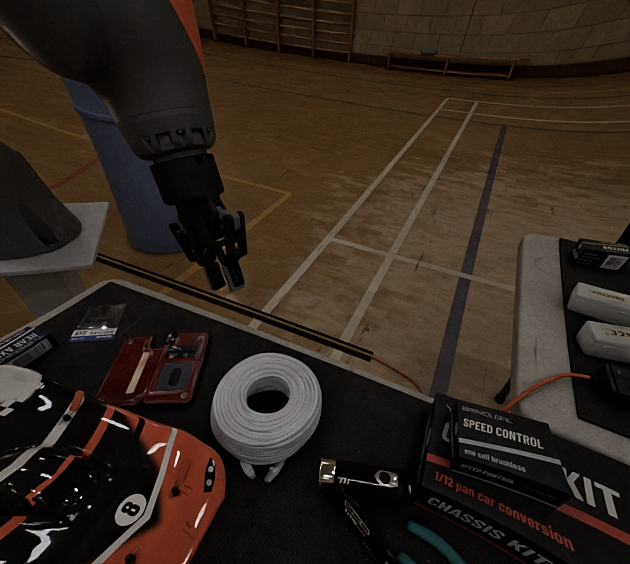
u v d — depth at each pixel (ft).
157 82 1.218
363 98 18.089
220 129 13.218
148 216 6.593
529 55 22.354
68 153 10.531
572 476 1.589
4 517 1.299
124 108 1.247
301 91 18.534
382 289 6.634
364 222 8.557
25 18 1.094
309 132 13.578
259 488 1.650
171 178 1.356
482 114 16.579
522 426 1.583
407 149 12.659
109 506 1.309
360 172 10.896
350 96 18.277
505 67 22.902
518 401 2.080
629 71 21.604
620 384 2.087
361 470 1.536
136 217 6.632
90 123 5.712
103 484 1.341
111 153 5.908
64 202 8.433
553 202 9.813
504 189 10.368
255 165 10.867
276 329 5.713
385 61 25.148
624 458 1.912
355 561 1.475
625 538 1.469
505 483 1.484
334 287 6.607
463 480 1.530
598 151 12.843
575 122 15.529
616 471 1.632
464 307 6.358
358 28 24.851
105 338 2.271
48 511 1.276
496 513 1.451
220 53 25.236
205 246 1.597
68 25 1.076
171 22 1.203
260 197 9.271
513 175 11.193
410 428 1.909
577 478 1.586
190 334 2.284
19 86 14.286
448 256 7.594
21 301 5.943
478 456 1.469
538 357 2.358
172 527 1.305
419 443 1.850
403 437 1.869
